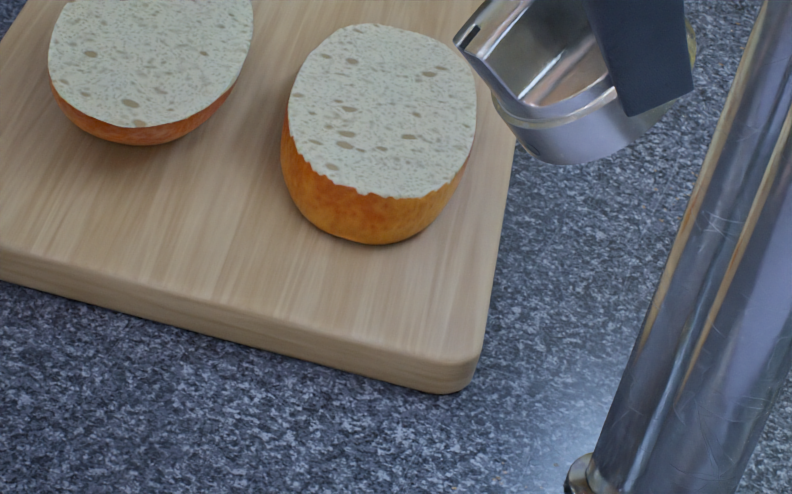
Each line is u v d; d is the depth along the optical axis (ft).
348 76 2.897
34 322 2.524
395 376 2.556
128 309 2.566
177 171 2.762
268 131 2.898
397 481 2.414
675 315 2.259
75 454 2.335
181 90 2.739
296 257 2.649
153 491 2.310
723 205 2.163
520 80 1.375
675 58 1.324
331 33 3.183
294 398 2.506
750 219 1.827
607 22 1.271
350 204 2.664
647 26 1.289
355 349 2.542
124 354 2.508
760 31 2.062
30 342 2.489
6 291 2.564
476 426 2.534
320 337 2.540
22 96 2.840
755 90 2.083
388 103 2.857
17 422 2.360
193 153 2.808
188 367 2.513
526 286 2.819
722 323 1.875
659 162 3.188
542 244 2.917
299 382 2.534
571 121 1.368
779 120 2.088
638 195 3.089
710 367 1.900
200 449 2.389
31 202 2.628
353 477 2.404
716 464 1.949
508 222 2.948
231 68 2.799
